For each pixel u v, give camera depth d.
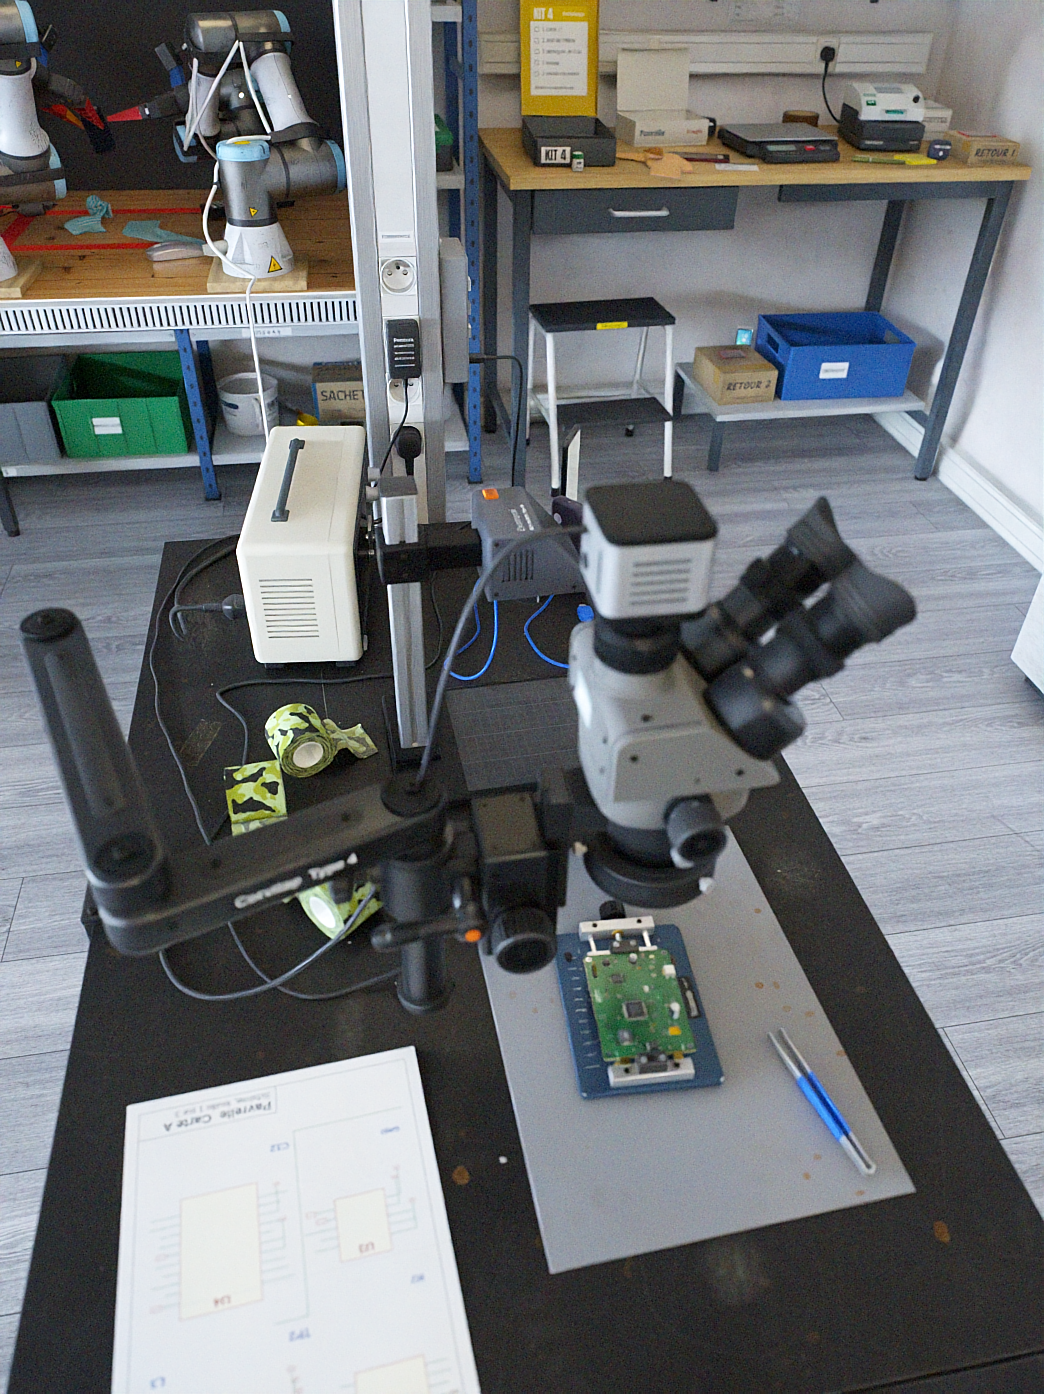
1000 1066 1.622
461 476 3.195
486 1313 0.647
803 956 0.869
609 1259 0.672
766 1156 0.729
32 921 1.805
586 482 3.181
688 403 3.587
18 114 1.671
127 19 2.209
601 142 2.519
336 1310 0.645
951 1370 0.630
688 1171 0.719
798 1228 0.692
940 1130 0.749
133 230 2.128
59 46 2.219
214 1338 0.632
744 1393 0.615
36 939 1.775
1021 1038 1.662
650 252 3.289
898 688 2.389
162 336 2.732
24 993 1.689
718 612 0.641
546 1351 0.631
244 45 1.796
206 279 1.887
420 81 1.124
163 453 2.951
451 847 0.667
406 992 0.764
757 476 3.238
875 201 3.318
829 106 3.118
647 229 2.598
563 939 0.865
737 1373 0.624
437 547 0.903
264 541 1.069
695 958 0.863
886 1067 0.788
